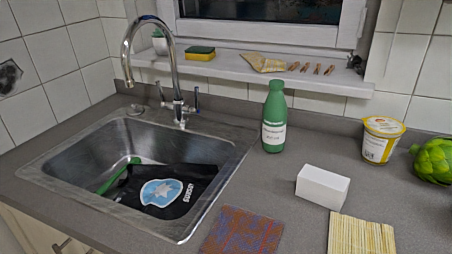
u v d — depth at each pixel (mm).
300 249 545
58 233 732
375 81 759
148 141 1034
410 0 643
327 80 789
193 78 1023
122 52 685
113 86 1202
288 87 824
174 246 564
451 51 655
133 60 1042
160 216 821
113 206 660
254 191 682
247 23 995
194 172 980
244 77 872
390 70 730
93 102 1127
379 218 598
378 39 708
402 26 673
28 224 838
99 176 1003
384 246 530
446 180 633
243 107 969
